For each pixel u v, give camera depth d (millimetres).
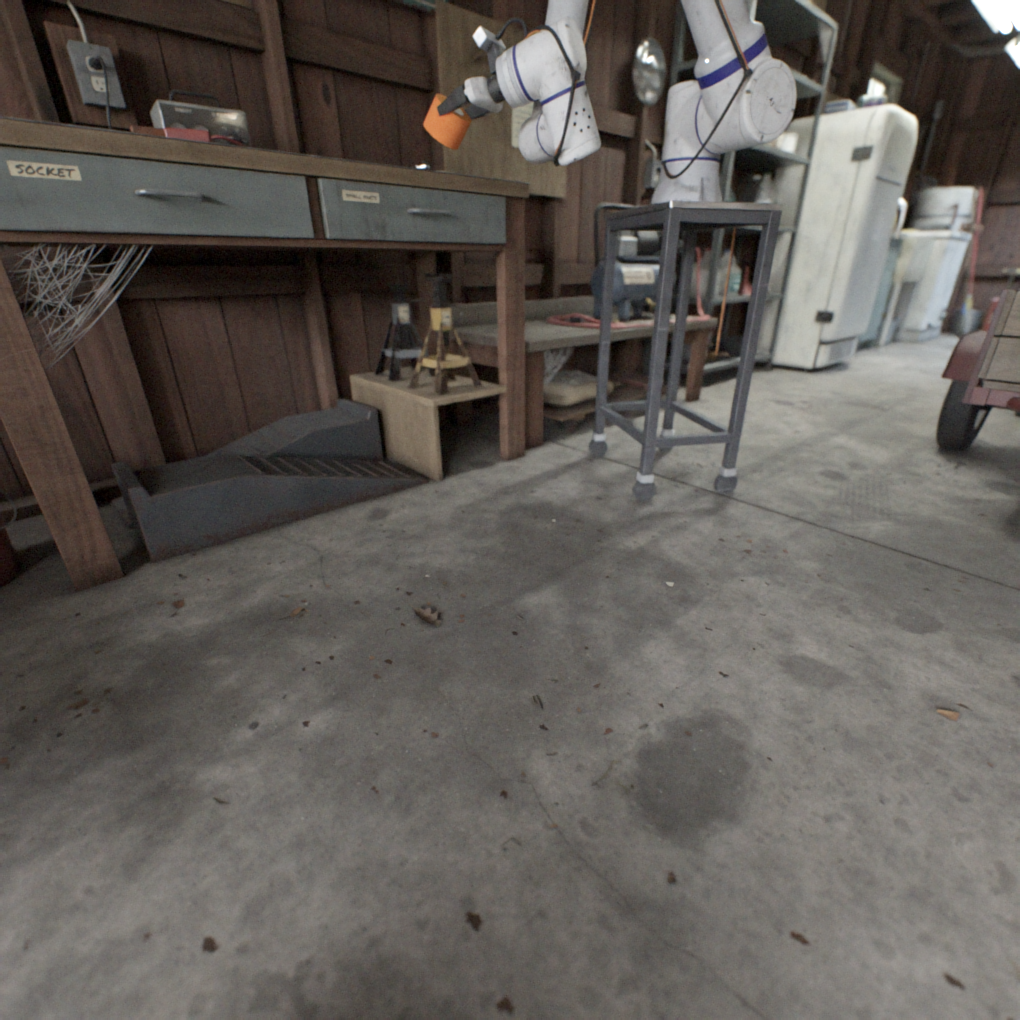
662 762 809
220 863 673
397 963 578
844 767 803
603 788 769
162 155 1058
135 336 1667
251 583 1250
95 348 1612
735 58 1181
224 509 1402
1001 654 1037
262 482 1445
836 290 3383
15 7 1244
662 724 875
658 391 1526
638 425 2463
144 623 1112
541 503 1666
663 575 1288
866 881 656
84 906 628
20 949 589
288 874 661
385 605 1172
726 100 1242
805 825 721
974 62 5305
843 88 3970
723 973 571
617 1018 537
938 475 1909
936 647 1055
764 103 1230
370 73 1829
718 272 2994
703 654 1031
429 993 555
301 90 1749
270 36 1579
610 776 787
